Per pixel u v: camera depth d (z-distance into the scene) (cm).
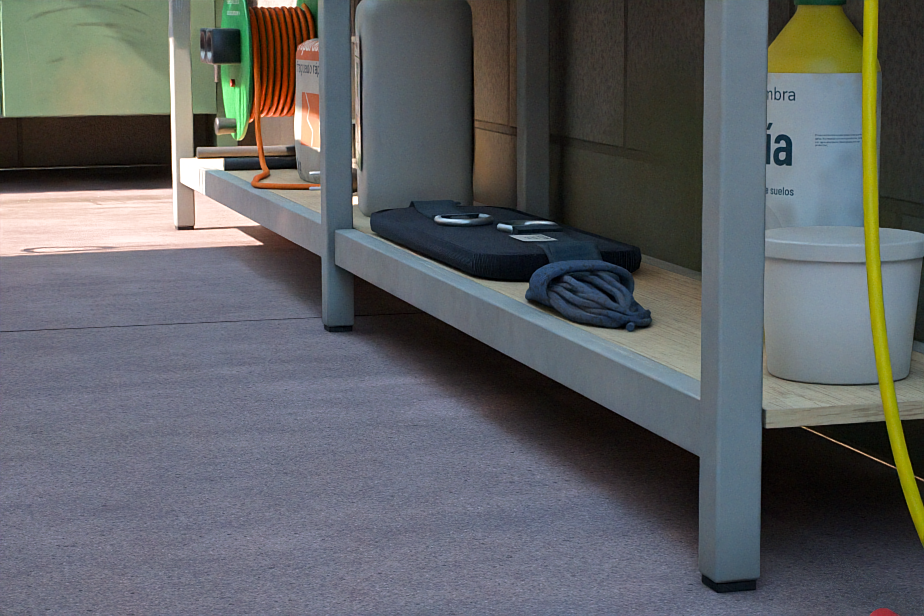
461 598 131.7
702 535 133.9
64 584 135.2
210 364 215.8
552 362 163.5
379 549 143.5
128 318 246.8
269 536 147.0
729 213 129.2
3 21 397.9
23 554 142.6
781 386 139.4
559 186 243.2
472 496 158.5
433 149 243.9
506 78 260.7
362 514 153.2
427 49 242.2
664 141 211.4
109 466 169.2
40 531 148.7
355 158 282.5
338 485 162.2
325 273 235.4
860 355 139.0
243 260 300.5
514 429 182.9
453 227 212.4
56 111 402.7
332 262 234.7
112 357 220.2
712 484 132.0
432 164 244.1
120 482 163.6
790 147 152.6
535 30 237.4
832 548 143.2
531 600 131.2
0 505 156.3
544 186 240.1
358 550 143.2
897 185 165.5
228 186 296.5
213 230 339.1
